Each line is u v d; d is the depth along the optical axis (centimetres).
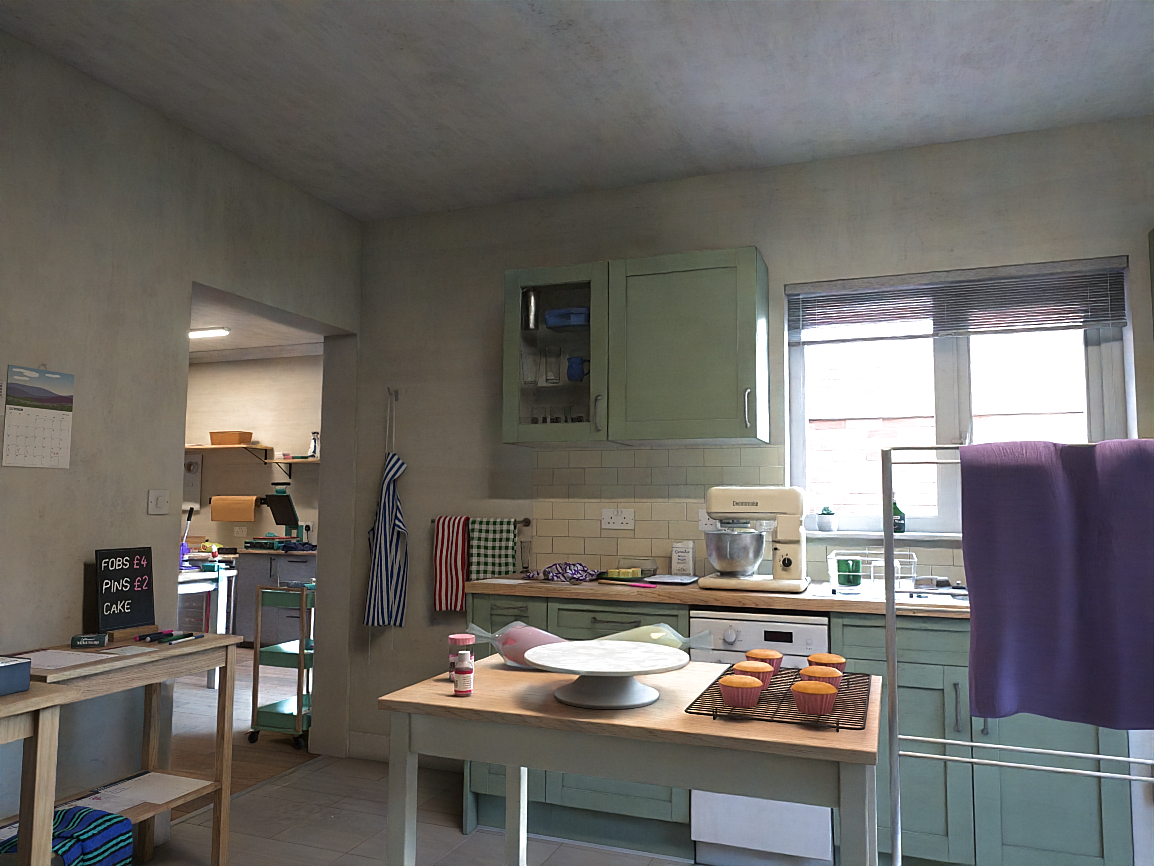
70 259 263.2
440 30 243.5
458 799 334.8
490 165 340.9
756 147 321.9
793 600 263.6
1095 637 105.9
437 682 150.0
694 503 339.4
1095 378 305.3
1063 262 299.2
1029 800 238.6
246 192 336.2
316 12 234.9
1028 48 250.9
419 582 383.3
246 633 669.3
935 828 246.7
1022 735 240.5
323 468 405.1
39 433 251.9
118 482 277.7
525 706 132.8
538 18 237.1
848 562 277.7
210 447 728.4
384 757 380.9
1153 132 292.1
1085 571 107.2
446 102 287.4
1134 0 226.7
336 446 403.3
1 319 242.3
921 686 250.3
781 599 264.9
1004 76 267.4
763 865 269.3
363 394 402.5
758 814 263.1
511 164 339.8
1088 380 306.4
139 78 272.4
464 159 335.1
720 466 336.7
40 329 253.3
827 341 328.3
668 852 279.9
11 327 245.0
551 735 128.9
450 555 367.9
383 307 402.3
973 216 310.9
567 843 292.3
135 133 287.0
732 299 308.4
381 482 394.9
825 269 328.8
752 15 234.9
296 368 741.9
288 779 357.3
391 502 387.3
